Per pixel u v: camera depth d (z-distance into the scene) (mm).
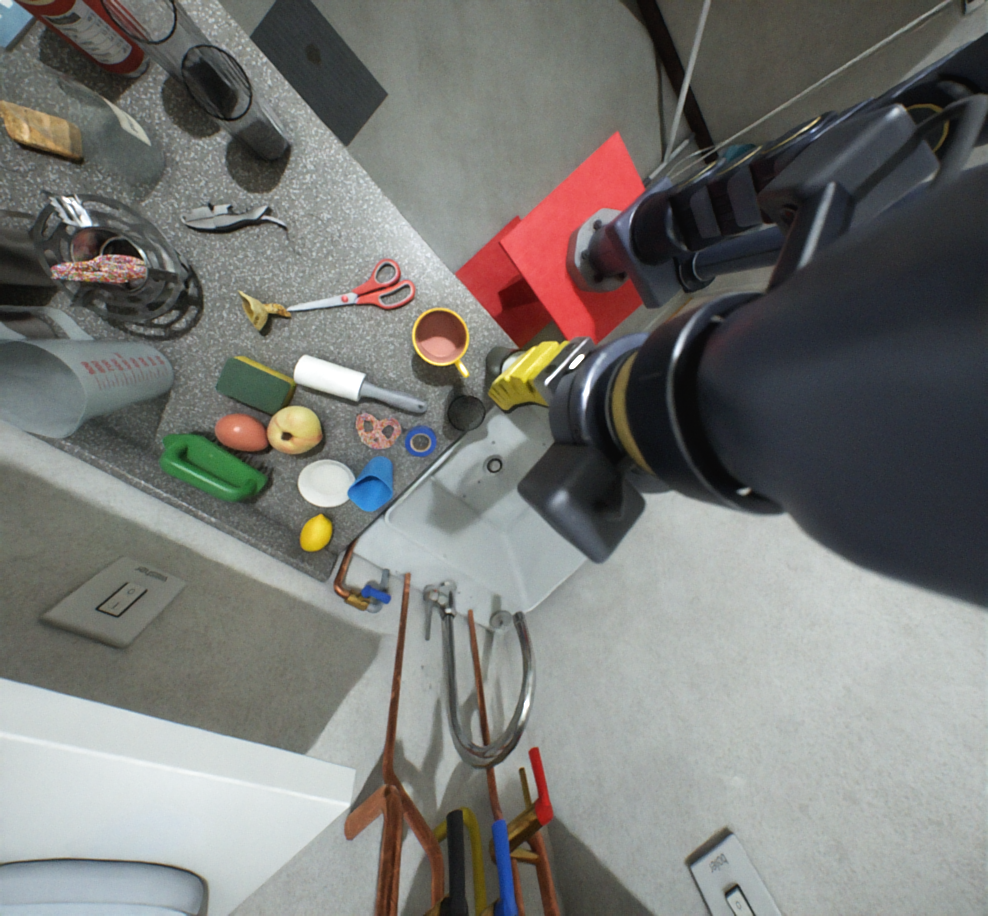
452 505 967
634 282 519
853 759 386
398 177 1168
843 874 344
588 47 1172
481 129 1178
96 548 366
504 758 407
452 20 1064
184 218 398
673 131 1220
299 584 525
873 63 873
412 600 702
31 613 297
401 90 1092
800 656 472
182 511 466
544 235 610
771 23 960
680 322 56
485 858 433
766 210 99
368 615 583
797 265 66
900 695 394
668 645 596
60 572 330
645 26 1191
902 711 385
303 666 438
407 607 626
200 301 439
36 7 279
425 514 803
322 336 487
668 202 394
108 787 148
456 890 247
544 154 1250
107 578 346
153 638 347
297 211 431
